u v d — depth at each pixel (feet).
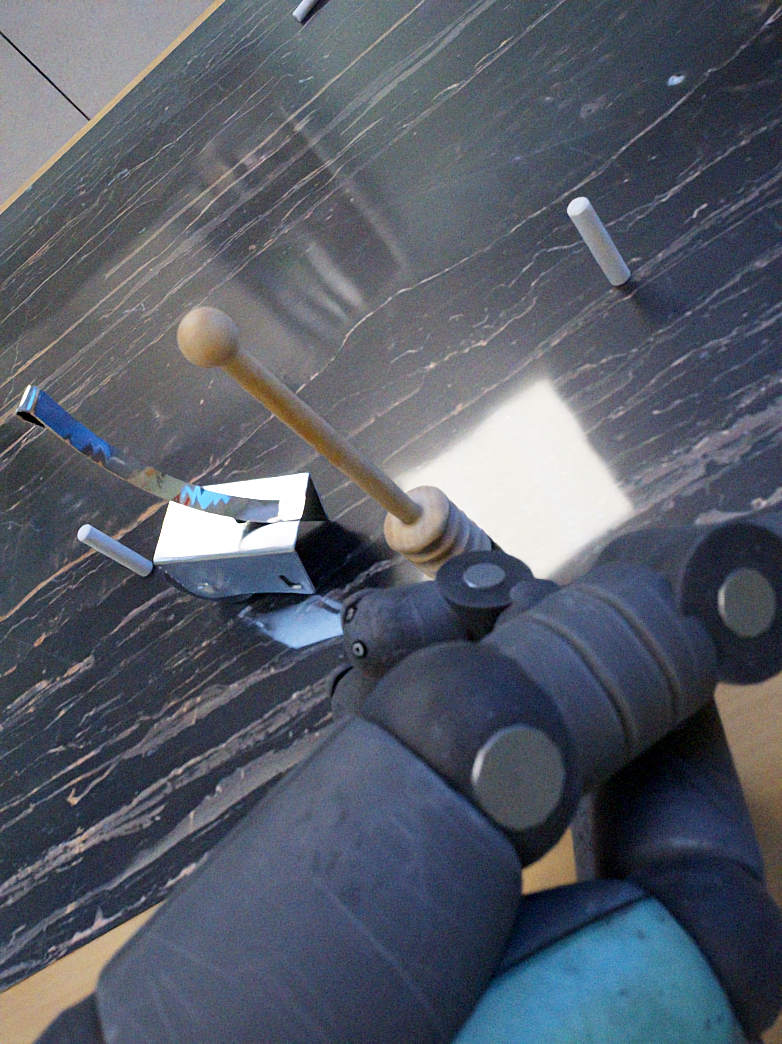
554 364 0.900
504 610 0.556
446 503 0.778
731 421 0.749
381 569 0.903
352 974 0.305
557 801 0.357
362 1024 0.300
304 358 1.168
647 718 0.385
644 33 1.078
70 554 1.275
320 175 1.386
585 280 0.932
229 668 0.964
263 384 0.639
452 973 0.318
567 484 0.817
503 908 0.340
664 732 0.401
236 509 0.896
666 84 1.008
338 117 1.446
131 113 2.078
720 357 0.786
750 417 0.740
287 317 1.241
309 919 0.314
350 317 1.151
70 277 1.800
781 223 0.818
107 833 0.951
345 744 0.364
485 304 1.007
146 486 0.868
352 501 0.978
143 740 0.989
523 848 0.357
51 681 1.149
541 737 0.356
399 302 1.105
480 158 1.153
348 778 0.349
